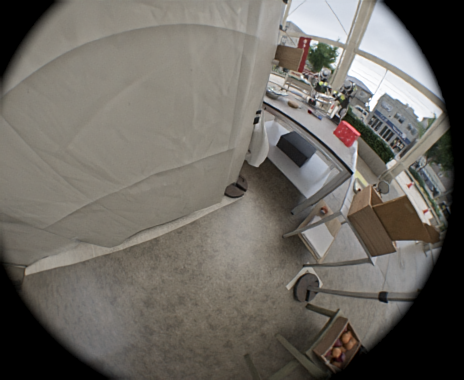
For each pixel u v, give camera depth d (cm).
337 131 61.3
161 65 17.6
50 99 6.8
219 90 29.2
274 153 111.8
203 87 26.5
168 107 26.3
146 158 34.8
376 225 19.8
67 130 13.2
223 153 52.7
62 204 21.0
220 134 43.1
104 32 6.5
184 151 40.4
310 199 74.9
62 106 9.7
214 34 16.1
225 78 26.9
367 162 171.4
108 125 20.3
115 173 30.3
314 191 87.0
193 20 12.0
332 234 67.0
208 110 32.9
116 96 17.4
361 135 174.0
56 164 14.6
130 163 31.8
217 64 22.8
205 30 14.7
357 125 176.1
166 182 48.9
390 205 14.3
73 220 27.6
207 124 36.8
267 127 142.5
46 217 15.8
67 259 39.9
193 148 41.6
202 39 16.3
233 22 14.5
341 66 151.6
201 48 18.0
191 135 36.8
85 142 18.3
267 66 33.8
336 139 59.9
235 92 32.0
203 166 52.4
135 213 52.8
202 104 30.4
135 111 22.8
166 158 38.9
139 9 6.4
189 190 61.3
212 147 46.3
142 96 21.0
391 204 13.8
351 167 42.7
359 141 180.2
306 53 197.3
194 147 41.5
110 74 13.3
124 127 23.6
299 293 49.0
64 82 7.4
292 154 105.1
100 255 56.5
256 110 52.5
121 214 47.3
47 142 10.3
